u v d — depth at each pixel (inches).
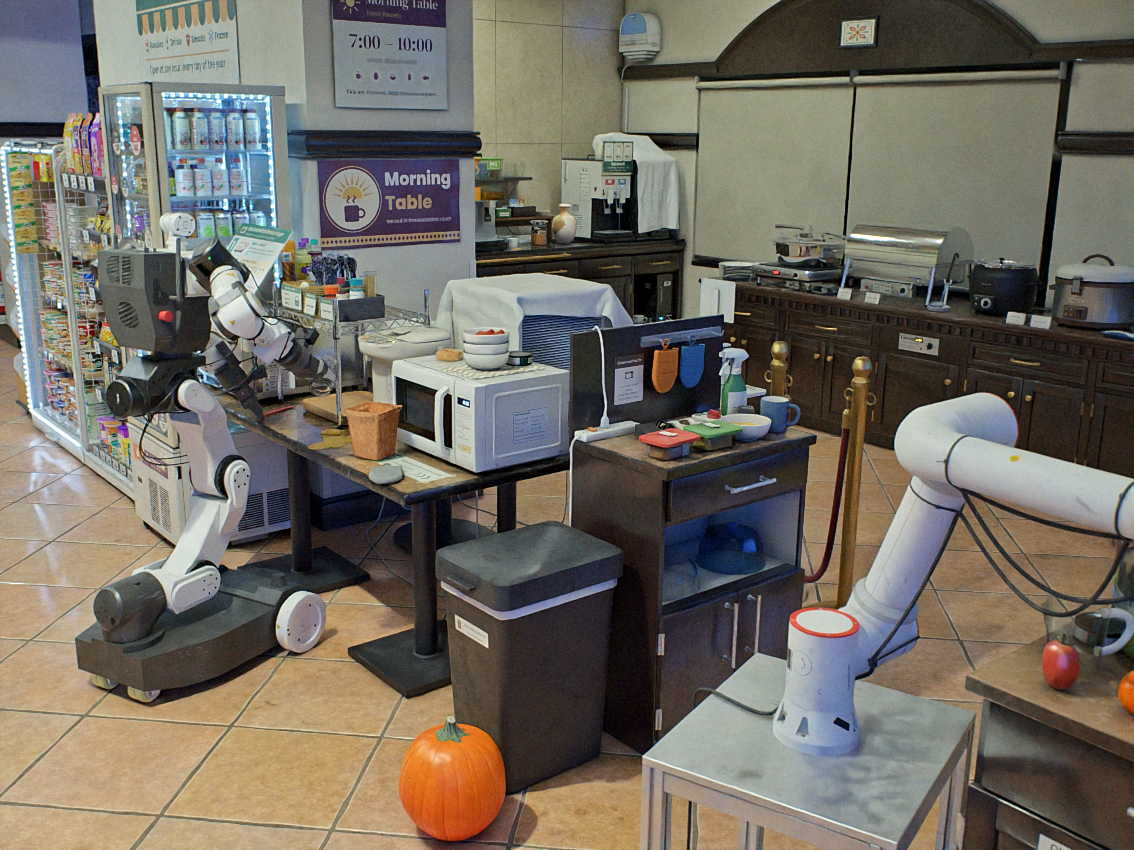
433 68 187.96
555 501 209.45
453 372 131.76
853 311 246.45
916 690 139.67
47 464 229.10
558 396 133.10
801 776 72.64
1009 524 199.56
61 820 111.77
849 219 273.20
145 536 189.42
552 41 310.45
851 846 67.67
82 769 120.67
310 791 117.11
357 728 129.48
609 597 118.68
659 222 311.60
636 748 125.10
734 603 123.38
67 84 341.73
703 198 309.83
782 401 130.23
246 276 130.63
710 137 304.48
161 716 131.68
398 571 175.59
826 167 276.21
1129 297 208.23
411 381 136.04
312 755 123.83
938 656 148.83
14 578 171.33
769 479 122.61
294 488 167.90
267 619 144.42
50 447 241.22
